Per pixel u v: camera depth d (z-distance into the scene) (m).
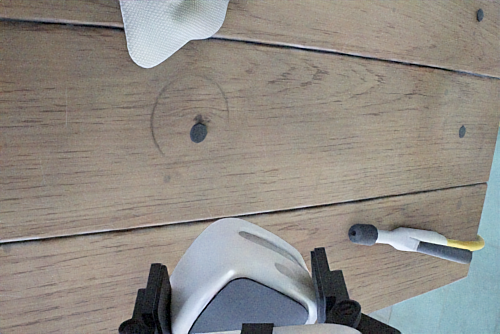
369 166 0.544
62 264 0.367
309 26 0.452
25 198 0.340
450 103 0.611
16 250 0.344
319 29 0.459
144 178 0.391
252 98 0.433
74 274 0.374
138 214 0.395
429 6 0.546
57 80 0.335
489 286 1.647
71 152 0.352
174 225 0.419
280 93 0.450
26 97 0.325
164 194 0.405
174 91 0.389
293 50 0.448
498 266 1.622
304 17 0.446
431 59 0.568
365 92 0.514
